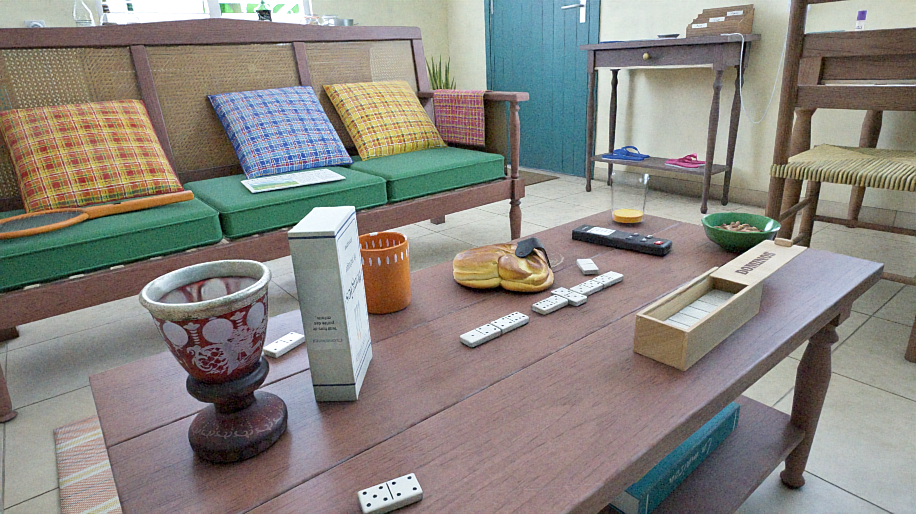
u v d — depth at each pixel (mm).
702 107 2750
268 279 459
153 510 428
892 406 1170
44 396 1369
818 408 901
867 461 1021
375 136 2098
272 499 434
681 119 2854
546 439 485
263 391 533
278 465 470
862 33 1211
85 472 1092
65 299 1290
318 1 3495
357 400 555
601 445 474
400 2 3855
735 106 2538
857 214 2269
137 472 470
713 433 865
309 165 1936
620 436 484
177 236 1434
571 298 741
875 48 1199
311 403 554
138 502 437
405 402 548
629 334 657
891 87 1206
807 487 969
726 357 598
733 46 2386
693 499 791
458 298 781
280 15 3388
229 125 1873
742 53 2450
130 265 1380
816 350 874
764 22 2433
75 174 1531
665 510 775
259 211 1555
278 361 637
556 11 3313
